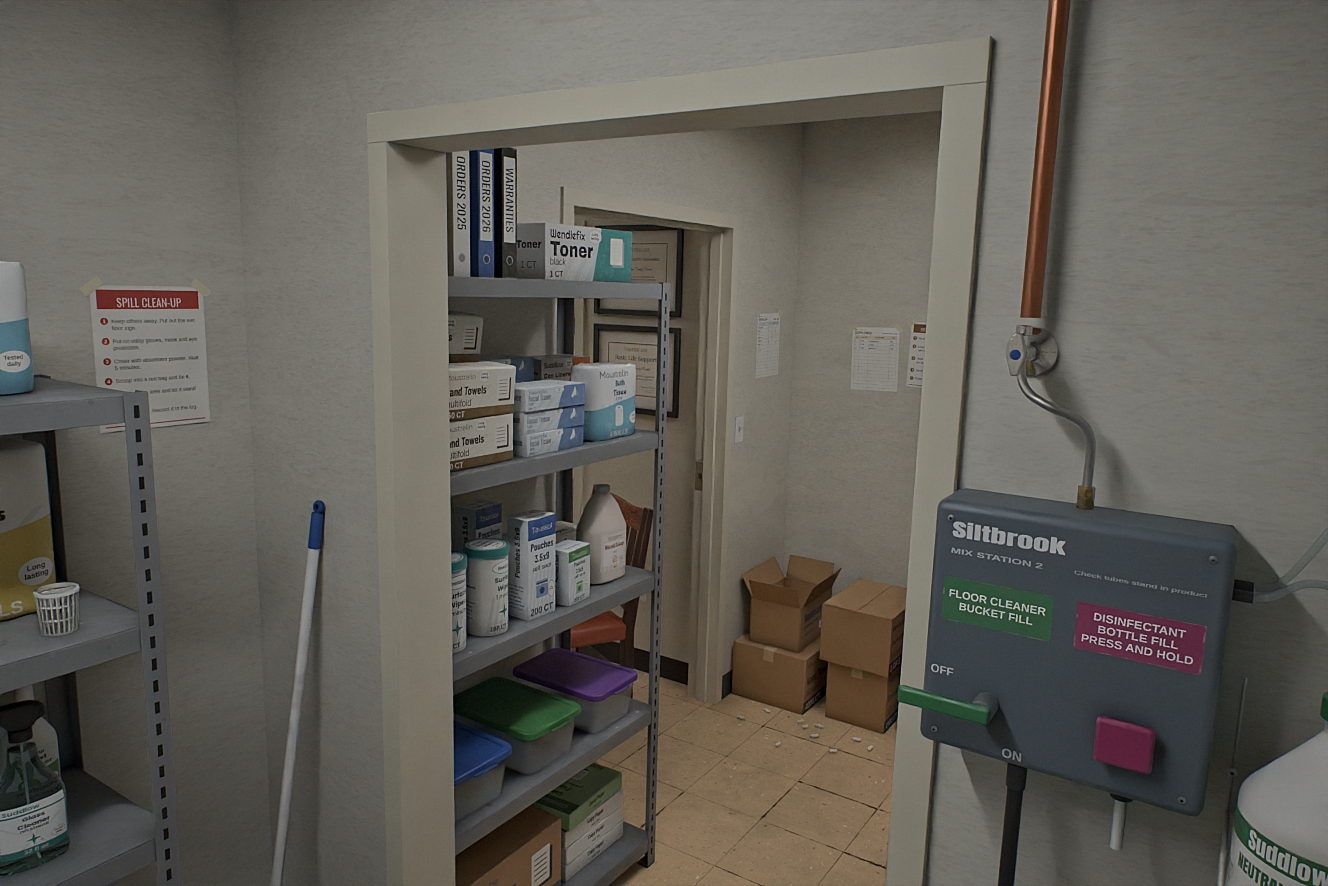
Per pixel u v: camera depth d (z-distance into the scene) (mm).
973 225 1074
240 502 1976
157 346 1788
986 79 1047
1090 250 1019
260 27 1790
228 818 2038
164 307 1791
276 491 1953
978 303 1094
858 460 4100
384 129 1612
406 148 1654
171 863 1541
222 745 2005
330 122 1709
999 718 1035
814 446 4212
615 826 2765
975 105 1057
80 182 1643
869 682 3709
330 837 2000
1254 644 977
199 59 1796
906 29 1101
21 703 1406
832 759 3495
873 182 3906
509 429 2111
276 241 1846
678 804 3161
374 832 1907
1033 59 1028
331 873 2015
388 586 1763
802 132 4041
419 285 1715
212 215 1853
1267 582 964
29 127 1567
